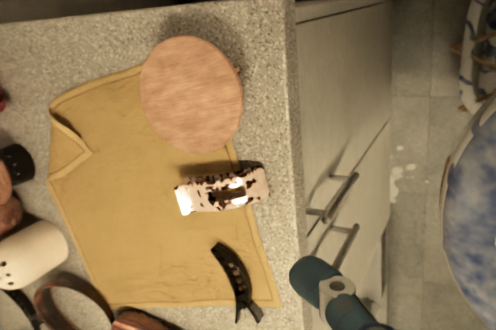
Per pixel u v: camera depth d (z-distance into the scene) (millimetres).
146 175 606
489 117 328
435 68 1227
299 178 524
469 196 343
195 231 600
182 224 607
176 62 443
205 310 644
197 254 613
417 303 1492
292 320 577
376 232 1144
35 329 858
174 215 608
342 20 733
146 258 663
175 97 457
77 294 776
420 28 1210
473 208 343
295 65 487
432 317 1485
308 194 642
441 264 1409
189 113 456
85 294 723
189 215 595
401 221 1420
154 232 636
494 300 358
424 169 1332
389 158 1246
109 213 666
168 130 474
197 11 489
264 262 563
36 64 629
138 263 675
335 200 634
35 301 775
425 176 1338
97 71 583
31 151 700
